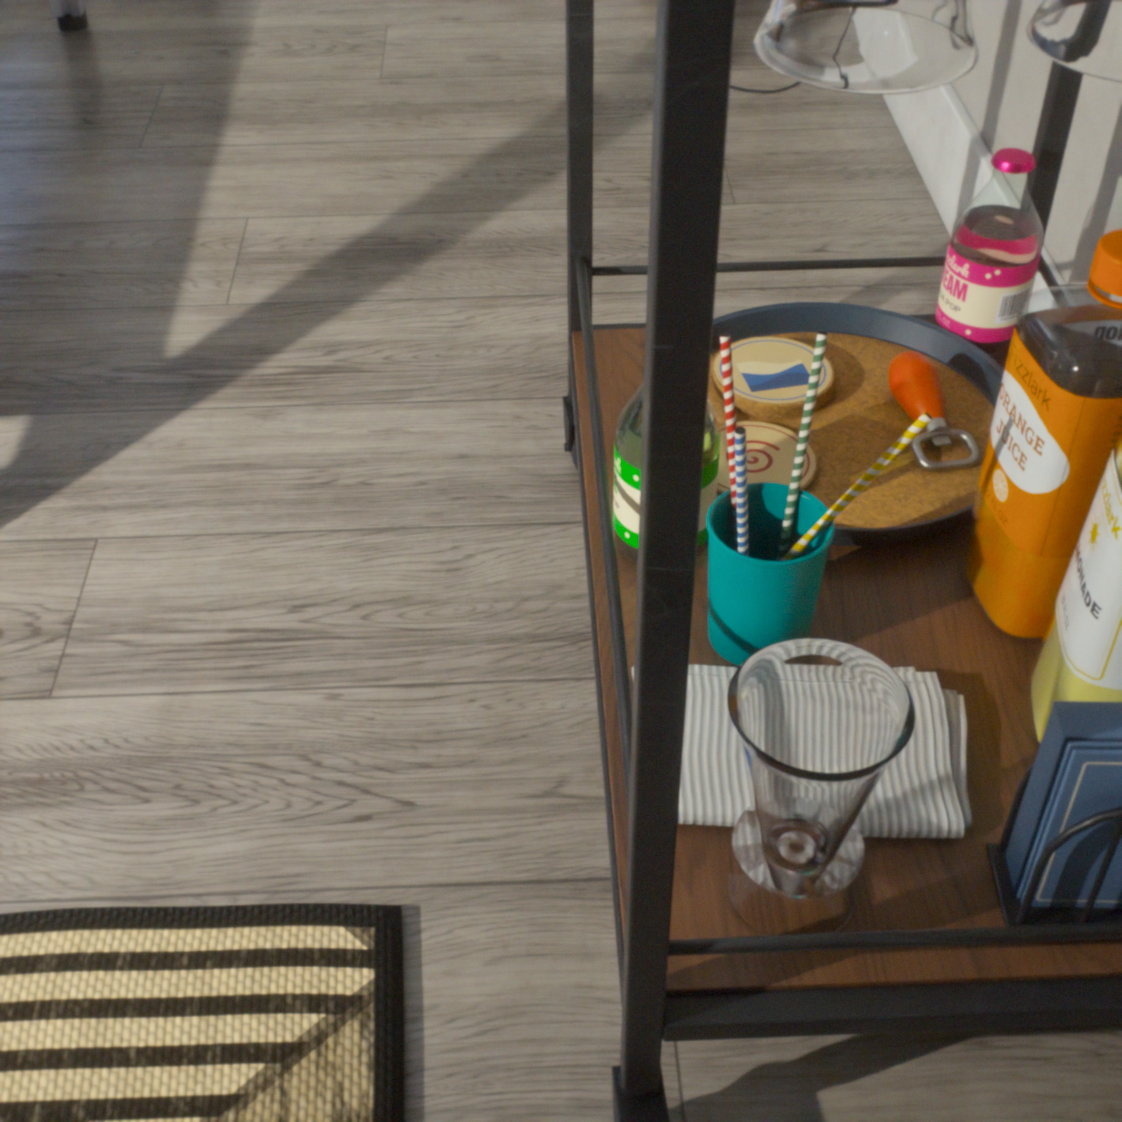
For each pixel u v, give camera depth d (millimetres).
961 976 743
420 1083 852
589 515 1020
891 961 750
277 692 1087
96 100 1864
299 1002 883
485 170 1708
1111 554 751
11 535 1225
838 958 752
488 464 1291
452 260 1555
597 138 1767
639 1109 774
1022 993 741
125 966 903
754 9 2065
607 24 2031
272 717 1069
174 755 1042
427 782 1021
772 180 1682
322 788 1018
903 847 804
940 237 1580
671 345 459
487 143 1761
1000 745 858
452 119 1811
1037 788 737
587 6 1018
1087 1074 852
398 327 1458
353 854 976
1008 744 859
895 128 1779
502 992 897
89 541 1219
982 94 1497
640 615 540
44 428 1338
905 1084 849
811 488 1031
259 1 2109
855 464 1051
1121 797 707
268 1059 855
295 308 1487
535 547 1207
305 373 1400
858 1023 734
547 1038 873
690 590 530
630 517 950
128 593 1170
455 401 1362
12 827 996
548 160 1726
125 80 1909
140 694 1087
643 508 508
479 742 1048
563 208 1638
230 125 1805
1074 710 707
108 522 1237
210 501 1256
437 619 1144
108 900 950
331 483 1273
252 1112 831
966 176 1514
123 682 1097
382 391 1376
